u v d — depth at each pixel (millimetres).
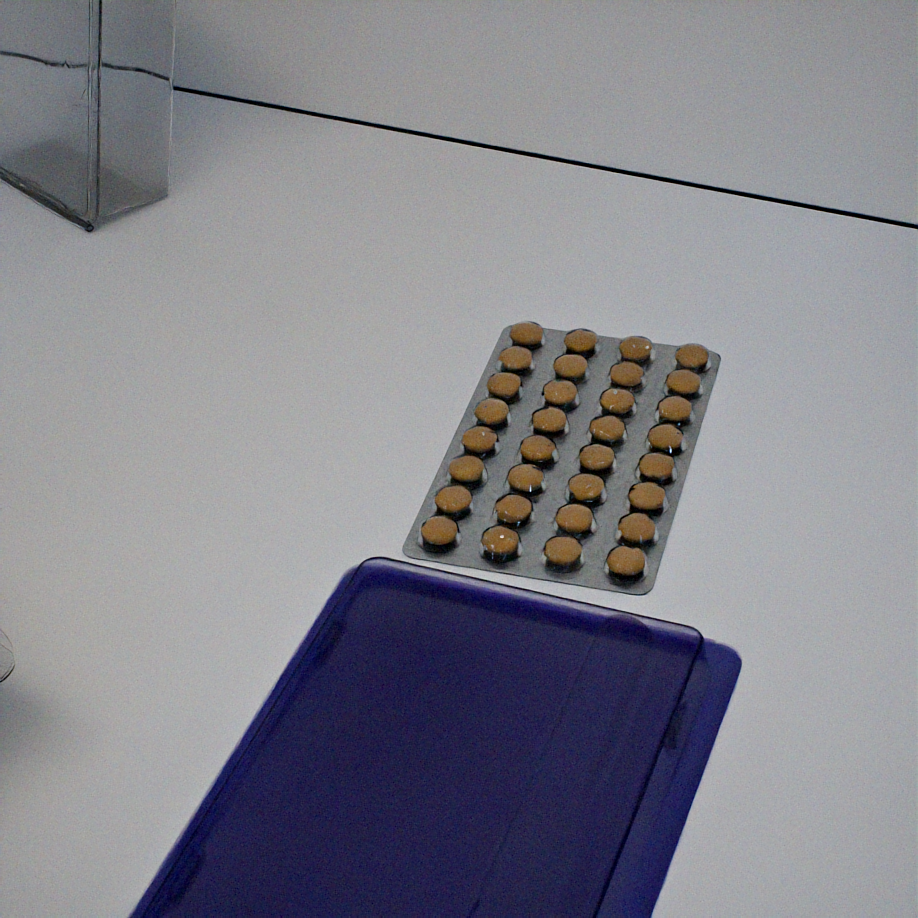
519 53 635
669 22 608
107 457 526
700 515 501
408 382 551
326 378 553
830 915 398
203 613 475
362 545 495
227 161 655
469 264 600
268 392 548
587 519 494
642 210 624
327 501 509
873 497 506
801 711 445
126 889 408
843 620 469
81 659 463
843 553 488
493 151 657
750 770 431
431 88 656
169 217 626
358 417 538
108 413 542
